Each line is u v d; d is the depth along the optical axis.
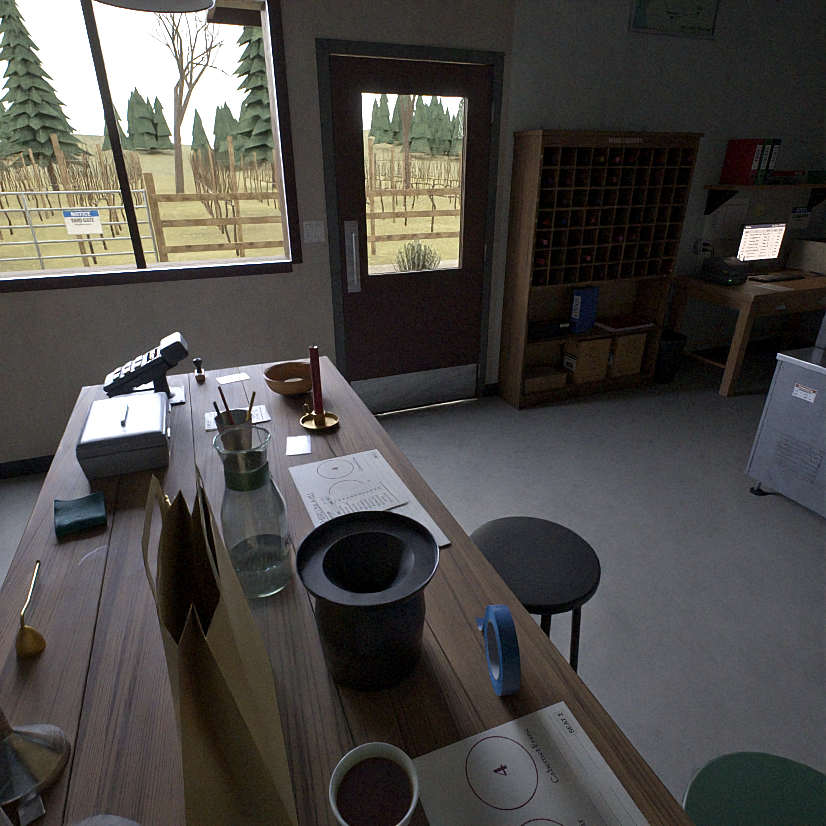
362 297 3.316
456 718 0.627
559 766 0.574
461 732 0.611
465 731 0.612
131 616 0.768
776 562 2.338
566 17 3.131
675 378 4.315
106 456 1.083
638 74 3.440
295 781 0.563
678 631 1.996
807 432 2.475
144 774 0.570
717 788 0.799
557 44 3.173
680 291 4.194
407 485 1.077
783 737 1.629
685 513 2.664
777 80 3.860
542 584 1.186
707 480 2.938
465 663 0.695
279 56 2.670
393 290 3.374
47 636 0.736
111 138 2.612
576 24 3.169
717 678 1.815
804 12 3.724
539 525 1.376
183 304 2.959
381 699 0.649
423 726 0.618
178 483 1.085
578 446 3.291
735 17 3.540
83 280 2.720
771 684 1.794
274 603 0.790
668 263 3.810
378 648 0.618
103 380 2.957
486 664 0.694
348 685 0.656
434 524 0.957
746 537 2.494
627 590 2.187
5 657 0.705
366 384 3.558
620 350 3.980
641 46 3.374
